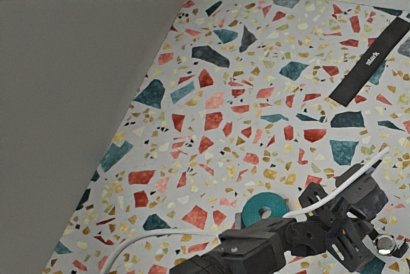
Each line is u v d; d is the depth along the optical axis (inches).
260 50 38.57
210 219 32.62
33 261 30.55
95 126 33.61
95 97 33.10
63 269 31.49
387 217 32.26
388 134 34.94
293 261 31.20
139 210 33.07
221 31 39.54
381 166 33.87
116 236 32.33
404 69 37.32
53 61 29.17
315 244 21.66
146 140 35.40
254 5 40.61
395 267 30.82
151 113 36.38
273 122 35.69
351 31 39.08
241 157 34.54
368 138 34.85
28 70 27.61
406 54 37.92
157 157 34.77
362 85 36.65
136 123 36.05
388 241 28.64
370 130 35.13
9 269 28.90
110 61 33.85
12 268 29.09
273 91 36.86
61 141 30.93
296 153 34.53
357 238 23.41
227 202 33.11
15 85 26.99
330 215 22.62
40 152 29.50
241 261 16.77
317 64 37.80
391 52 38.05
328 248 24.48
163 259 31.55
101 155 34.74
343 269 30.88
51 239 31.65
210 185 33.69
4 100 26.50
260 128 35.51
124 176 34.21
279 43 38.81
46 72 28.83
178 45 39.07
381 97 36.30
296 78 37.30
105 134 34.73
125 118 36.27
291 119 35.75
